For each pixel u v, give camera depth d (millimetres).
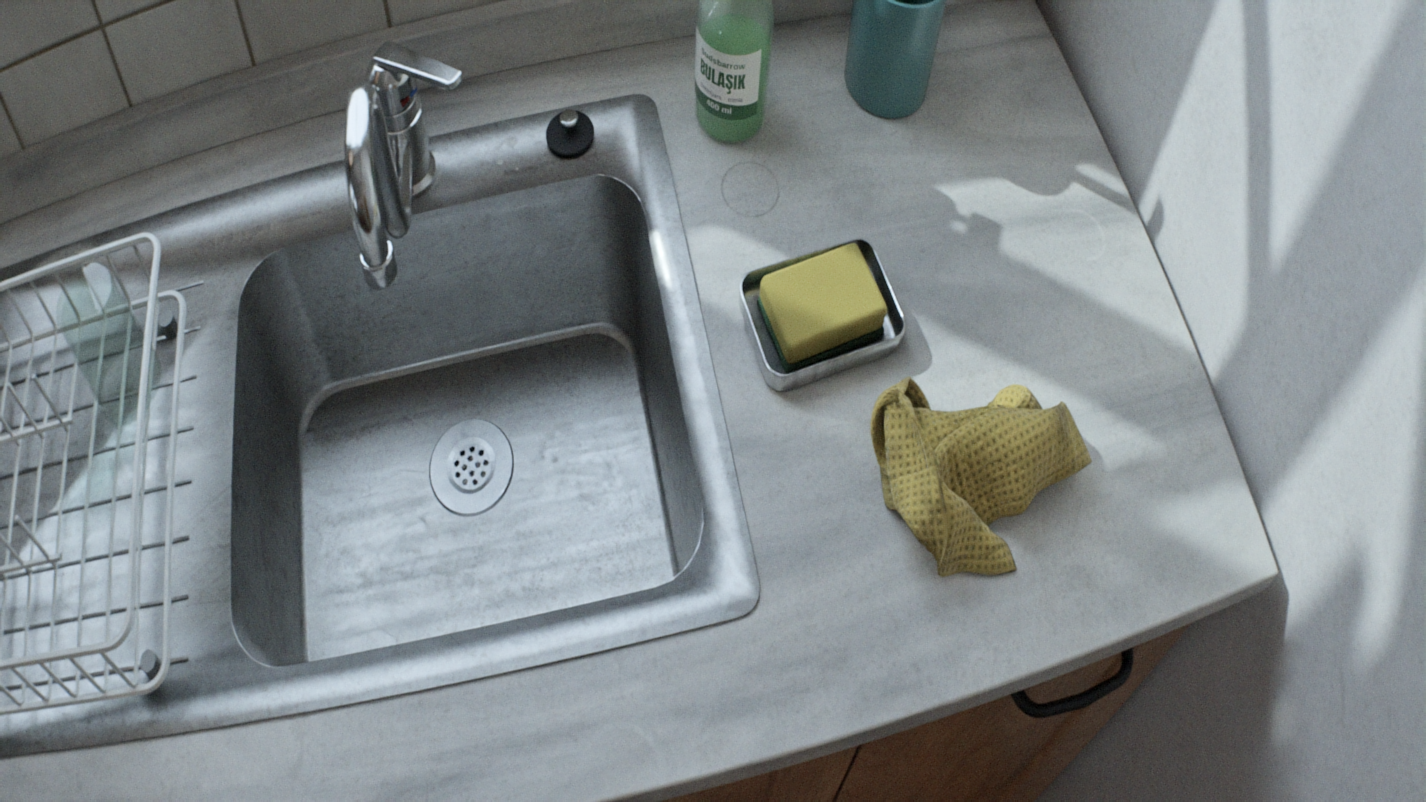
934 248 913
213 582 743
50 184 898
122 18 824
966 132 980
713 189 933
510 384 1043
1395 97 580
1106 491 809
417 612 931
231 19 873
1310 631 761
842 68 1011
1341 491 706
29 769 660
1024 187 952
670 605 754
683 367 845
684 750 709
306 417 1016
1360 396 671
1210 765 940
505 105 974
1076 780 1271
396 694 714
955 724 928
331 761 691
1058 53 1045
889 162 957
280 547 890
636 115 968
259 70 913
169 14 843
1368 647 680
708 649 743
